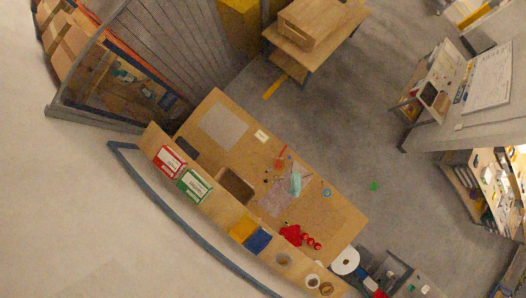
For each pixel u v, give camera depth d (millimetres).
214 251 1079
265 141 1971
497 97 1138
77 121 951
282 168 1913
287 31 1943
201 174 1409
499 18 1581
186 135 1973
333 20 1776
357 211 1959
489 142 1178
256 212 1959
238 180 1960
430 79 2008
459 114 1736
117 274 512
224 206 1405
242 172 1966
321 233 1948
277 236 1401
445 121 1962
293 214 1952
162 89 1640
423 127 2417
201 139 1972
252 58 2760
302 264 1396
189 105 2284
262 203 1958
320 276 1394
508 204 1954
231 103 1979
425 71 2698
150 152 1411
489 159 1970
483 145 1274
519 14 1030
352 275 2616
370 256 2828
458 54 2020
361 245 2832
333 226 1949
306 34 1774
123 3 705
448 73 2012
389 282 2611
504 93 1042
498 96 1126
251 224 1399
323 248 1952
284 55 2737
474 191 2521
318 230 1948
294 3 1780
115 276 497
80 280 364
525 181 1568
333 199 1962
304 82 2621
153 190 1121
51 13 897
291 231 1930
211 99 1980
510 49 1009
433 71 2011
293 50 2152
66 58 852
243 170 1967
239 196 1957
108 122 1269
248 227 1399
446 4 2658
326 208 1953
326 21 1776
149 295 547
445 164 2526
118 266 545
